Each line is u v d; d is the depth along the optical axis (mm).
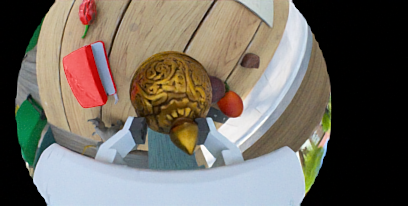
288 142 145
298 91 136
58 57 95
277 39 141
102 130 174
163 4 100
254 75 210
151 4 97
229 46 157
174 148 138
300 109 127
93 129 224
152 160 130
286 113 170
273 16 98
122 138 63
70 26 72
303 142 98
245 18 118
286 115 169
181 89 71
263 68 199
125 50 136
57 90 131
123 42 127
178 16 116
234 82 214
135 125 73
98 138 249
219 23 128
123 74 160
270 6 75
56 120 173
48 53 74
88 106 135
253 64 167
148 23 117
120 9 91
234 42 152
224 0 97
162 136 158
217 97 160
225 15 117
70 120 188
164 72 71
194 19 122
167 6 103
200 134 71
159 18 115
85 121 202
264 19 105
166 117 77
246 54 166
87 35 99
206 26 131
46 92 118
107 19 95
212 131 69
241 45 157
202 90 77
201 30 135
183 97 73
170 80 70
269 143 200
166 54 83
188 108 76
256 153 227
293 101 152
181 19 120
